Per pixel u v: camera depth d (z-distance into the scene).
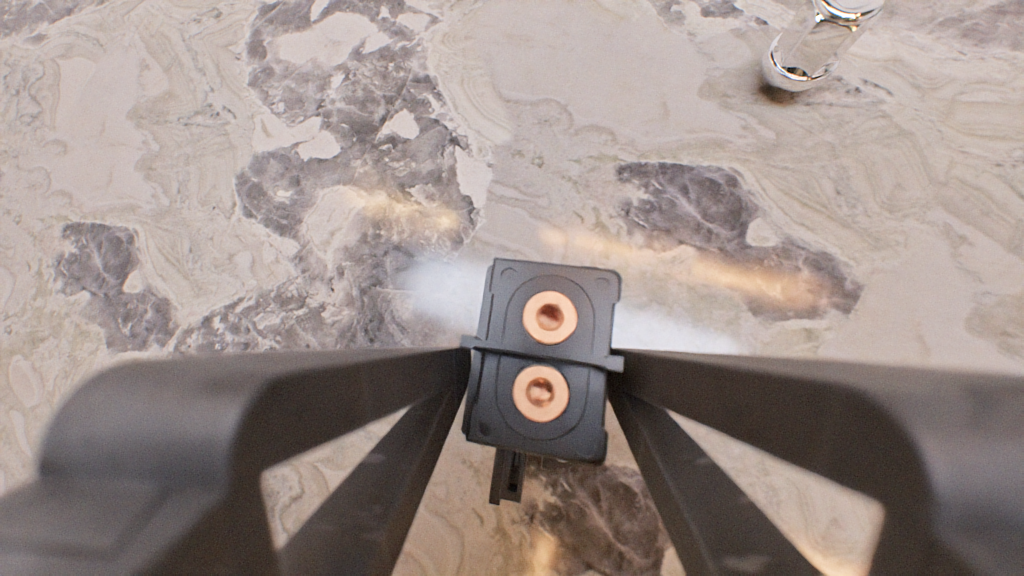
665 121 0.147
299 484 0.138
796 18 0.122
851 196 0.131
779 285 0.128
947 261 0.122
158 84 0.194
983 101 0.131
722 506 0.059
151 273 0.169
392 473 0.067
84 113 0.198
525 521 0.124
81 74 0.204
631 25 0.159
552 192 0.148
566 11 0.165
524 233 0.146
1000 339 0.115
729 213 0.136
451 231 0.151
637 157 0.146
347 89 0.175
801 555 0.052
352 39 0.181
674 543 0.061
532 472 0.127
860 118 0.136
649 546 0.118
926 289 0.121
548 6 0.168
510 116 0.158
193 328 0.159
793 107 0.141
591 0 0.165
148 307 0.165
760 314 0.127
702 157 0.142
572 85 0.157
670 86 0.150
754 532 0.055
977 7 0.138
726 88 0.146
